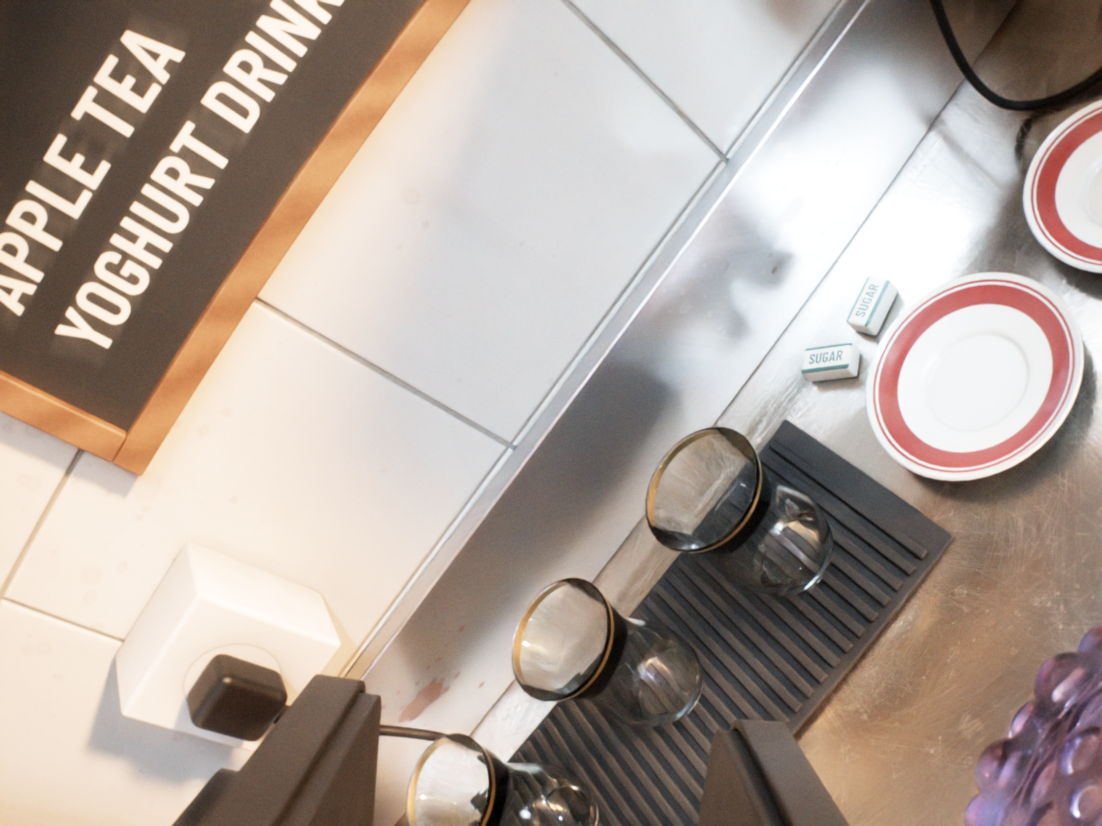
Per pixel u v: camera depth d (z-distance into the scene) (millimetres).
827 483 457
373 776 92
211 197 363
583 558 541
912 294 476
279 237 379
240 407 423
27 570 407
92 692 452
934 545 402
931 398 436
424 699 536
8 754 444
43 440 385
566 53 417
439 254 435
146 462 395
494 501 493
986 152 478
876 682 396
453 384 470
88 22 311
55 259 344
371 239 416
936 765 357
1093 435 369
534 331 478
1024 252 434
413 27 364
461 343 462
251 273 381
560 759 497
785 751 83
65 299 353
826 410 486
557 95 425
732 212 478
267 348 417
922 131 514
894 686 389
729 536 372
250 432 431
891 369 451
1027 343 404
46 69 311
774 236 498
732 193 472
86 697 452
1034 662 347
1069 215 412
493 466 507
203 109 346
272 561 468
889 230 507
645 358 495
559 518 518
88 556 419
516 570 521
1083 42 456
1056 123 449
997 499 392
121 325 369
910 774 364
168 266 368
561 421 488
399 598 518
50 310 352
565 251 465
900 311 478
